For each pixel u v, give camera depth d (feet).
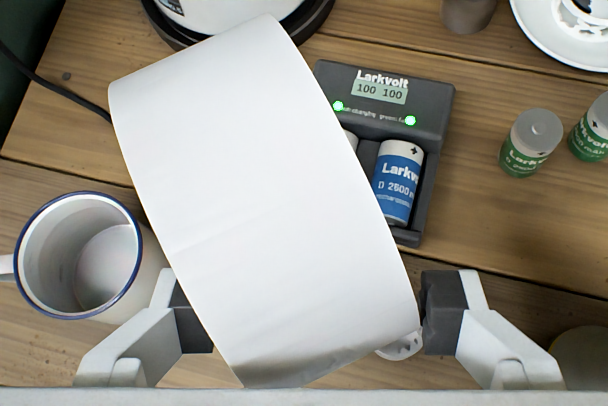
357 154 1.526
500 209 1.538
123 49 1.779
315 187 0.449
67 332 1.544
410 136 1.454
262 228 0.447
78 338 1.537
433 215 1.549
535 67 1.646
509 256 1.501
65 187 1.664
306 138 0.453
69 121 1.724
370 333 0.514
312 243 0.453
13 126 1.736
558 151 1.569
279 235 0.449
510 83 1.638
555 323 1.445
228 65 0.492
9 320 1.567
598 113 1.386
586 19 1.543
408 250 1.531
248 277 0.451
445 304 0.507
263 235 0.448
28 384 1.514
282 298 0.461
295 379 0.525
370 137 1.524
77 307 1.514
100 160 1.679
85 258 1.588
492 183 1.560
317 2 1.699
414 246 1.498
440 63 1.674
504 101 1.624
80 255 1.592
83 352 1.525
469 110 1.625
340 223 0.454
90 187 1.658
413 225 1.460
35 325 1.557
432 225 1.542
